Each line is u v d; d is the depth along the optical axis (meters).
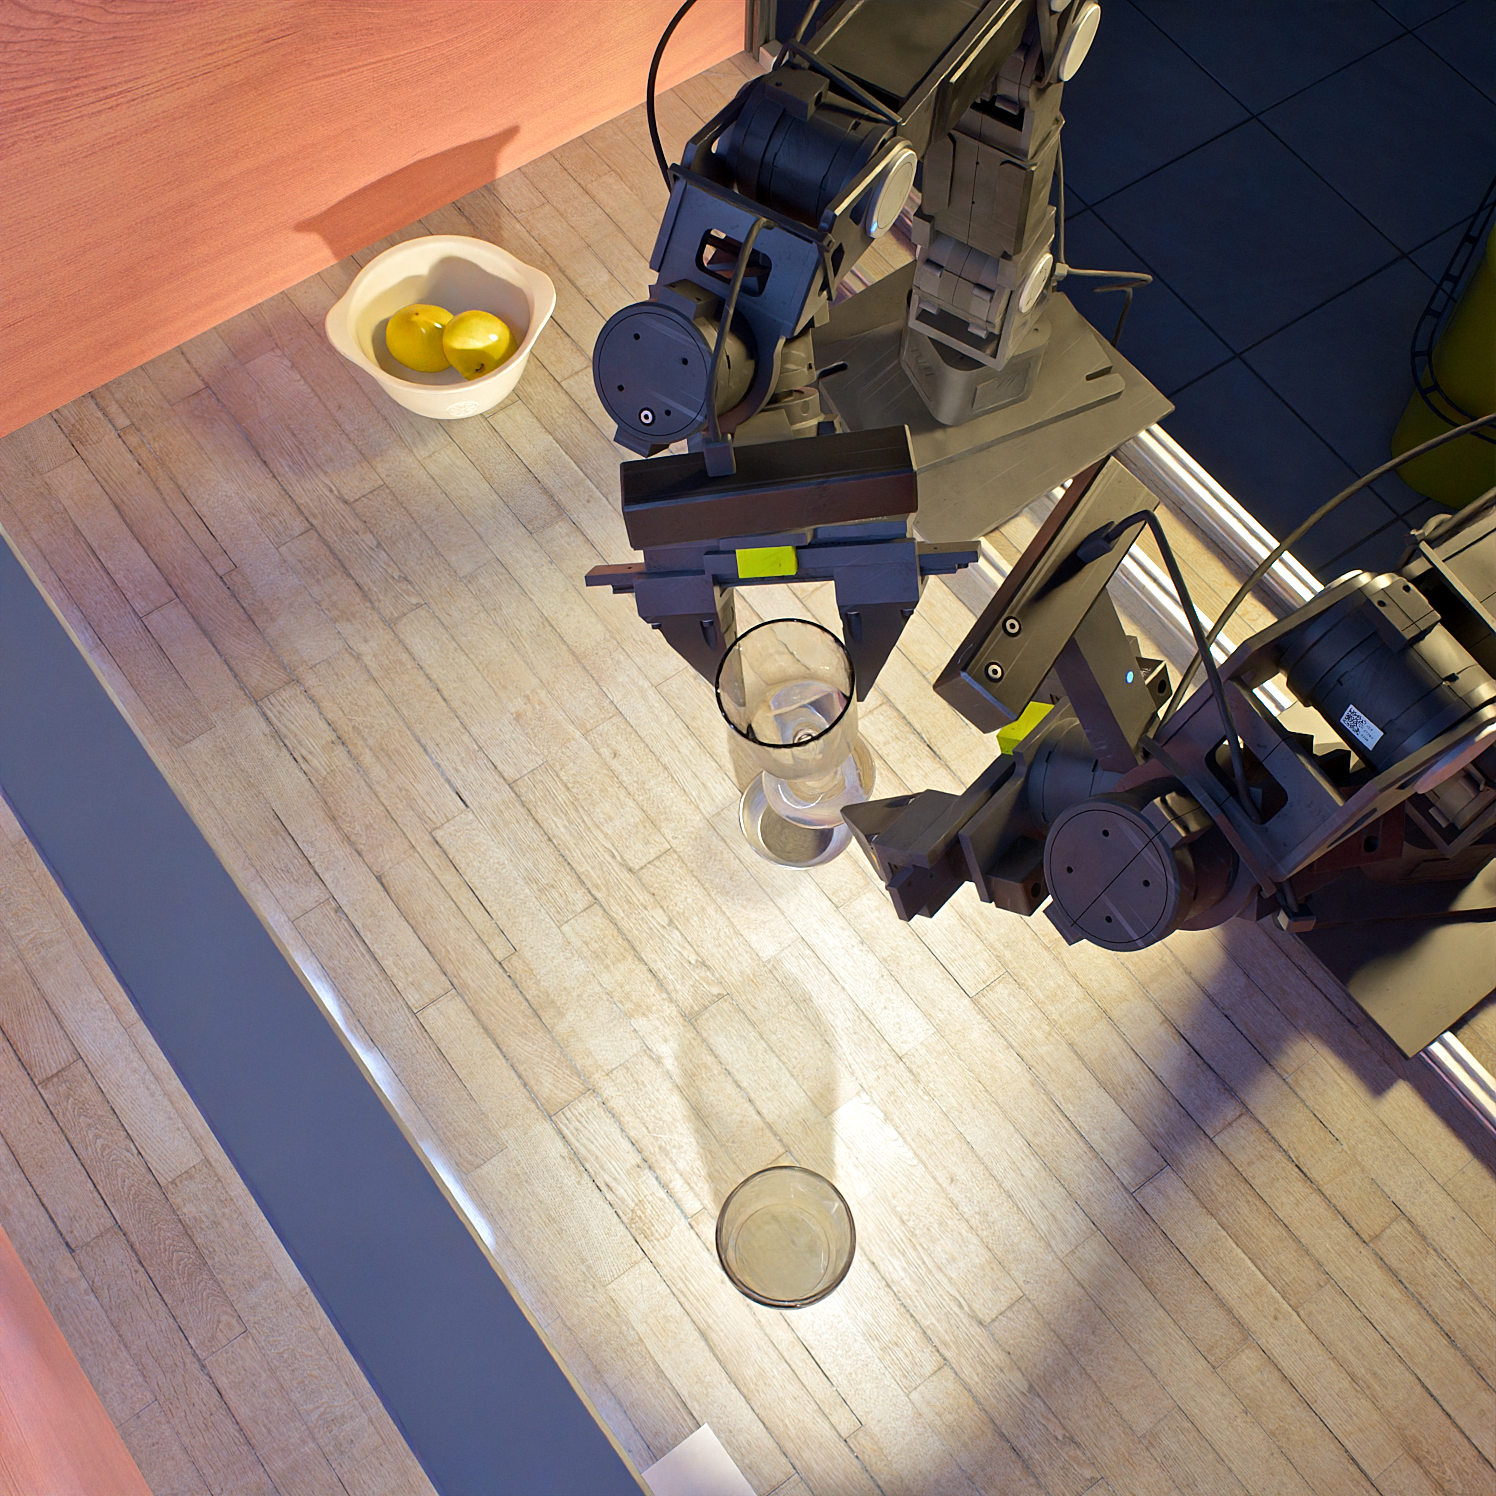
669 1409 1.004
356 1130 0.386
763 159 0.766
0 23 1.031
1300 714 1.180
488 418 1.301
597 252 1.373
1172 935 1.137
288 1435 0.993
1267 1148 1.078
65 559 1.240
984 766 1.187
